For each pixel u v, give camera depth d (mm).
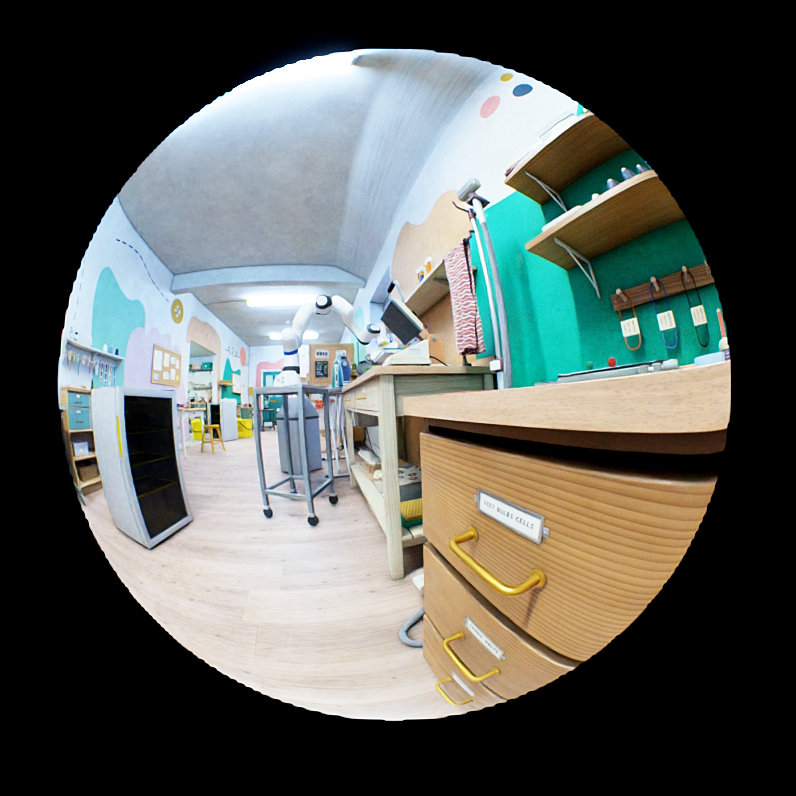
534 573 126
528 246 502
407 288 1939
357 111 969
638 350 391
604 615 51
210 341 4399
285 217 2185
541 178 470
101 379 1122
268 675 185
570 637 65
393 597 650
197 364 5815
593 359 537
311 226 2446
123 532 486
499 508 182
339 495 1735
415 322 1035
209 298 3692
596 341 521
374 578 769
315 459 2438
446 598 254
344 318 1590
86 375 853
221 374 5112
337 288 4269
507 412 165
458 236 1152
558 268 613
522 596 133
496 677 102
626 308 402
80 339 677
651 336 347
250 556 817
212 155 946
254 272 3045
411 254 1815
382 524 894
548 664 59
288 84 476
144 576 313
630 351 416
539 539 133
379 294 3208
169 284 2474
